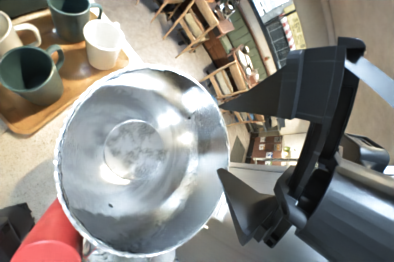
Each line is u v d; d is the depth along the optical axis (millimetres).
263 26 1779
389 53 447
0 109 95
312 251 127
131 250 79
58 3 127
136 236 101
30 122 132
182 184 229
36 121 139
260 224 83
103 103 113
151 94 186
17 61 92
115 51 194
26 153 126
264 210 95
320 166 76
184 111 235
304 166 57
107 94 106
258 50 1981
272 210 94
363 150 56
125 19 1084
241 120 1937
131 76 113
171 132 301
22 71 108
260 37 1853
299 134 2817
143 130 299
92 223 72
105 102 116
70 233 68
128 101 173
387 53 466
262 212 94
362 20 598
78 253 60
